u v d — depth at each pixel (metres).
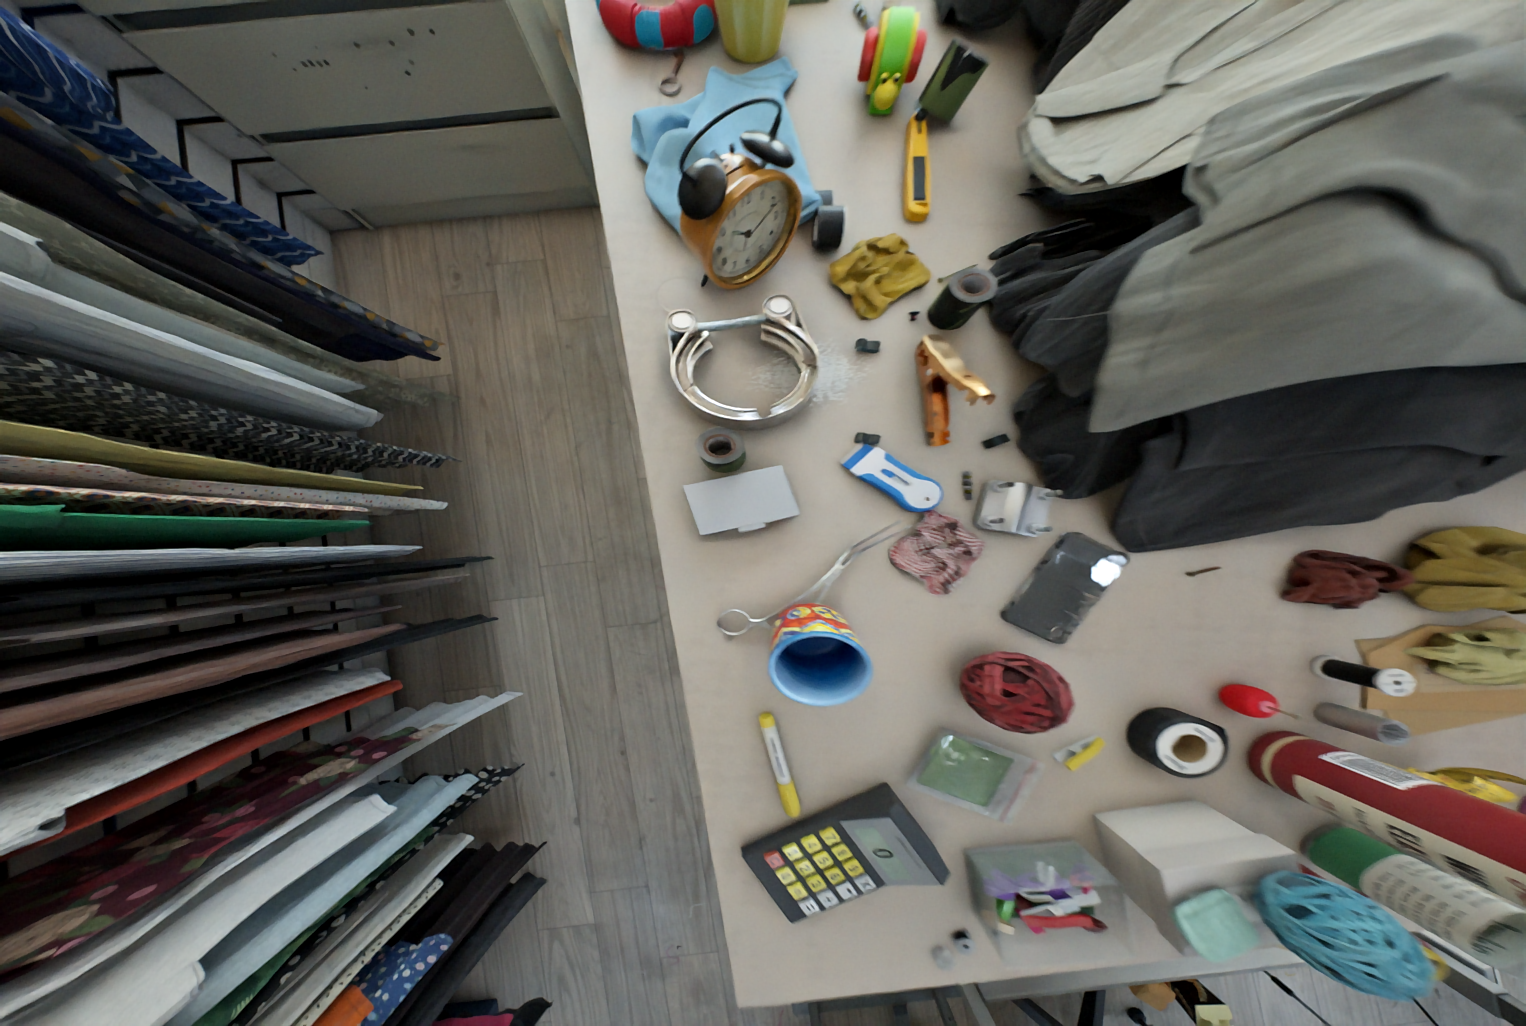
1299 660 0.411
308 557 0.653
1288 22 0.284
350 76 0.877
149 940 0.484
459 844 0.900
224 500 0.566
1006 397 0.423
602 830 1.199
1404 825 0.307
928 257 0.430
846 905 0.397
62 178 0.492
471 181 1.145
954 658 0.409
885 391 0.423
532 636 1.227
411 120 1.003
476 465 1.252
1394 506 0.339
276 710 0.614
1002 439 0.409
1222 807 0.403
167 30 0.777
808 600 0.412
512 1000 1.175
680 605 0.411
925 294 0.428
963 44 0.384
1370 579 0.388
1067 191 0.354
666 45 0.429
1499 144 0.197
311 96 0.905
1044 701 0.330
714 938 1.185
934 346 0.389
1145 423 0.349
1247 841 0.347
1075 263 0.373
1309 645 0.411
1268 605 0.413
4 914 0.447
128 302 0.513
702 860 1.196
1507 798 0.347
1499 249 0.214
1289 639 0.412
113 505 0.497
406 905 0.757
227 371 0.590
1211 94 0.296
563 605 1.232
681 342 0.386
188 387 0.627
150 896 0.451
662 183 0.412
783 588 0.412
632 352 0.424
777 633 0.331
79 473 0.474
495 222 1.291
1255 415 0.309
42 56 0.459
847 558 0.414
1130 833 0.373
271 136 1.007
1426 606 0.408
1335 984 1.186
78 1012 0.414
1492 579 0.362
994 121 0.438
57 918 0.429
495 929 0.940
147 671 0.520
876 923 0.396
